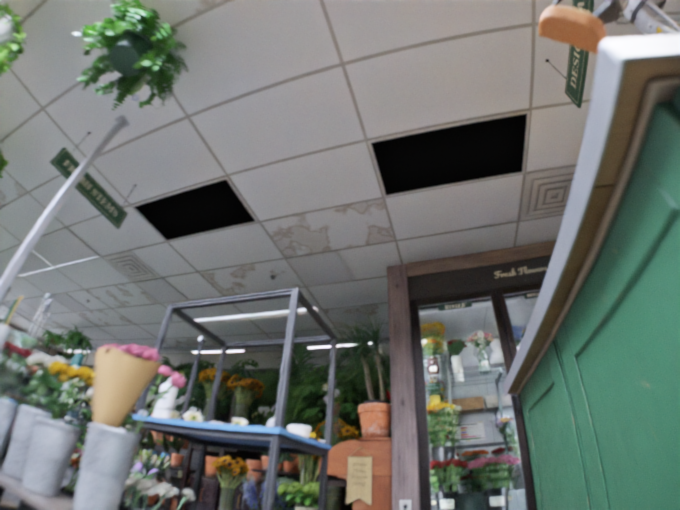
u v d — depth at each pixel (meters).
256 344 2.174
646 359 0.299
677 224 0.234
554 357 0.620
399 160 2.561
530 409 0.850
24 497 0.667
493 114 2.181
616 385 0.369
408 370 2.640
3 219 3.373
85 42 1.822
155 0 1.656
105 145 2.140
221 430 1.284
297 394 3.590
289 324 1.500
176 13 1.730
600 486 0.390
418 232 3.225
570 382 0.534
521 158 2.442
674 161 0.220
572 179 2.551
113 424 0.847
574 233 0.388
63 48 1.835
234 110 2.284
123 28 1.352
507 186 2.691
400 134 2.370
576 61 1.460
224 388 4.288
